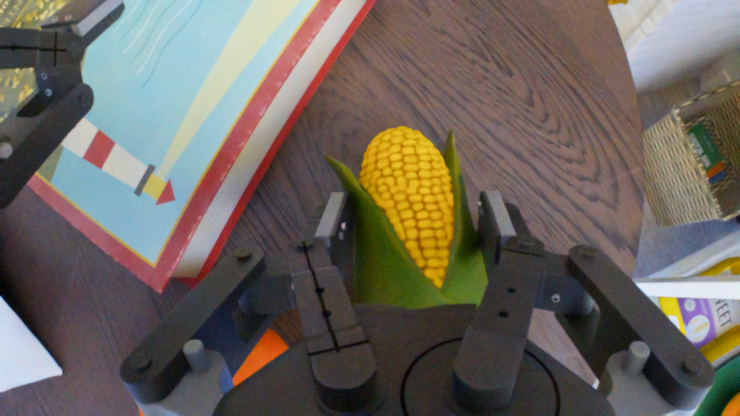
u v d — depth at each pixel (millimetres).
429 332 94
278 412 75
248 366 149
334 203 155
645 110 774
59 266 218
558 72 220
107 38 194
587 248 115
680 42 515
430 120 219
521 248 120
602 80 218
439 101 220
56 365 204
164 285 172
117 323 211
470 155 215
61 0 203
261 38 188
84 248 218
